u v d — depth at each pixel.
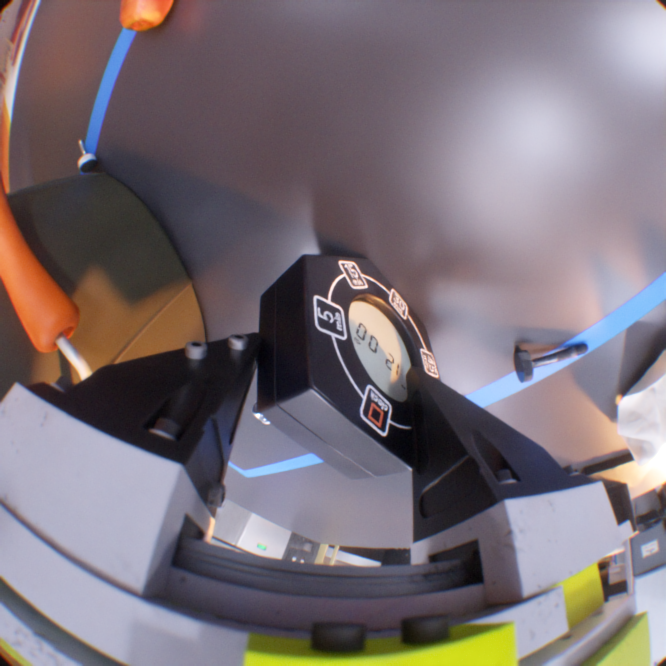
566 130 0.062
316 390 0.066
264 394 0.080
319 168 0.105
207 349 0.072
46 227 0.074
